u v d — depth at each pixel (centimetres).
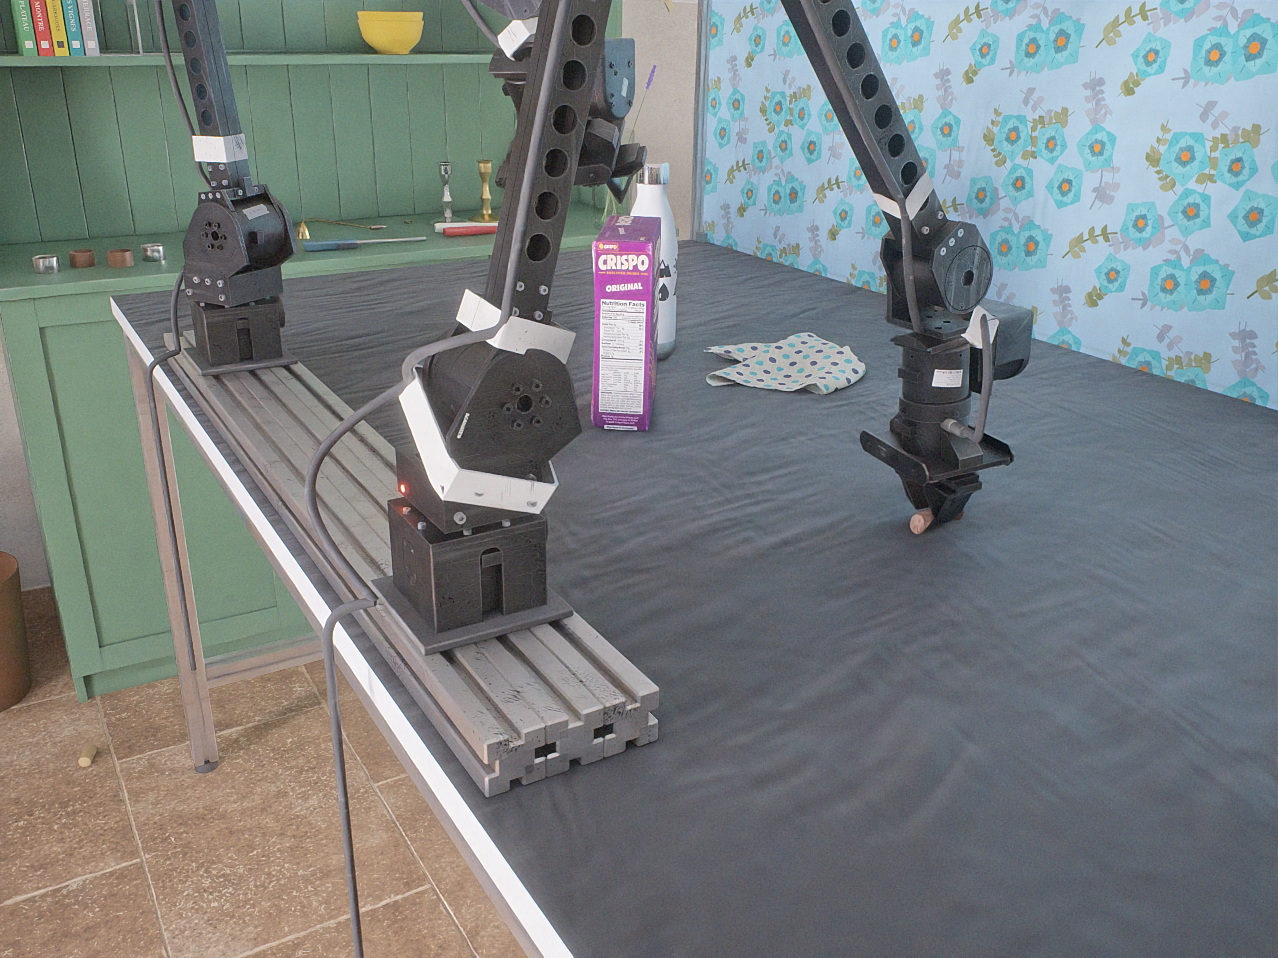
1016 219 165.4
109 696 238.8
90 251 220.2
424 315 174.1
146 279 212.2
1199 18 136.5
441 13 267.2
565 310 178.3
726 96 220.0
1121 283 152.4
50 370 210.9
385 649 80.6
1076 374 149.8
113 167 242.8
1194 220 141.8
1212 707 77.2
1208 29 135.8
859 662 82.0
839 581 93.7
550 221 72.9
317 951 174.9
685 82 309.4
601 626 86.3
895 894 60.3
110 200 244.7
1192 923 58.6
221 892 186.3
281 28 250.5
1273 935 57.9
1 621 227.1
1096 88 150.2
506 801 67.0
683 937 57.3
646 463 117.8
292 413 120.2
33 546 263.3
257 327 132.8
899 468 100.2
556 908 59.0
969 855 63.2
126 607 233.3
